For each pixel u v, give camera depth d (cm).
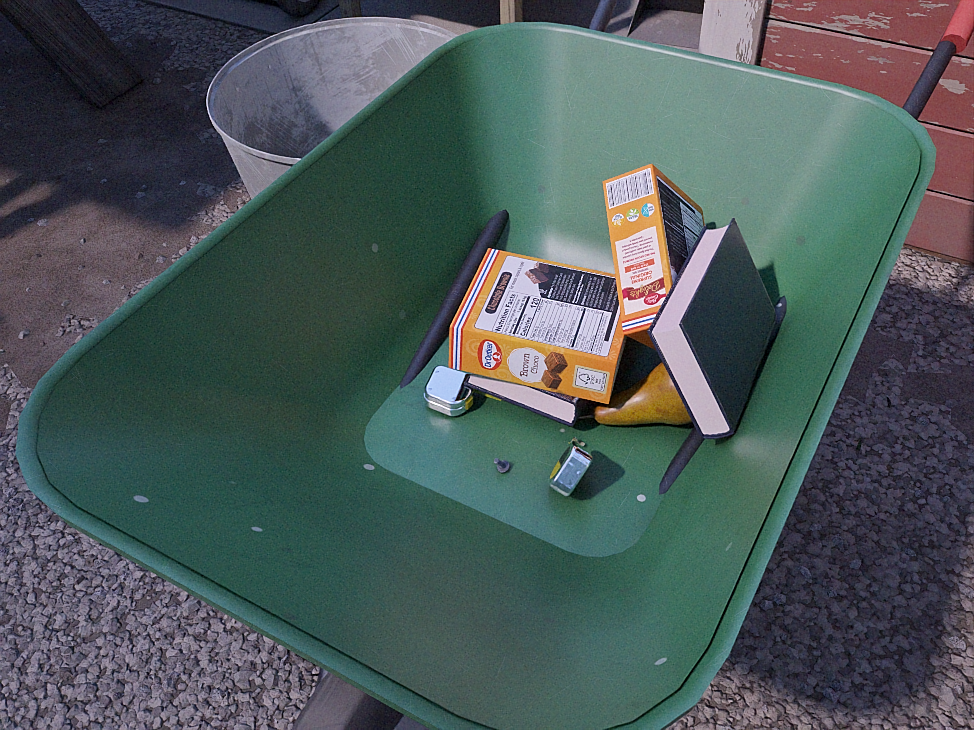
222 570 67.4
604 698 61.6
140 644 125.5
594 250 123.4
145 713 119.0
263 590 66.3
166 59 239.9
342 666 60.3
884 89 158.8
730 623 61.3
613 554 93.1
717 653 59.9
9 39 251.4
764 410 89.2
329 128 203.1
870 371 154.7
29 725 118.4
